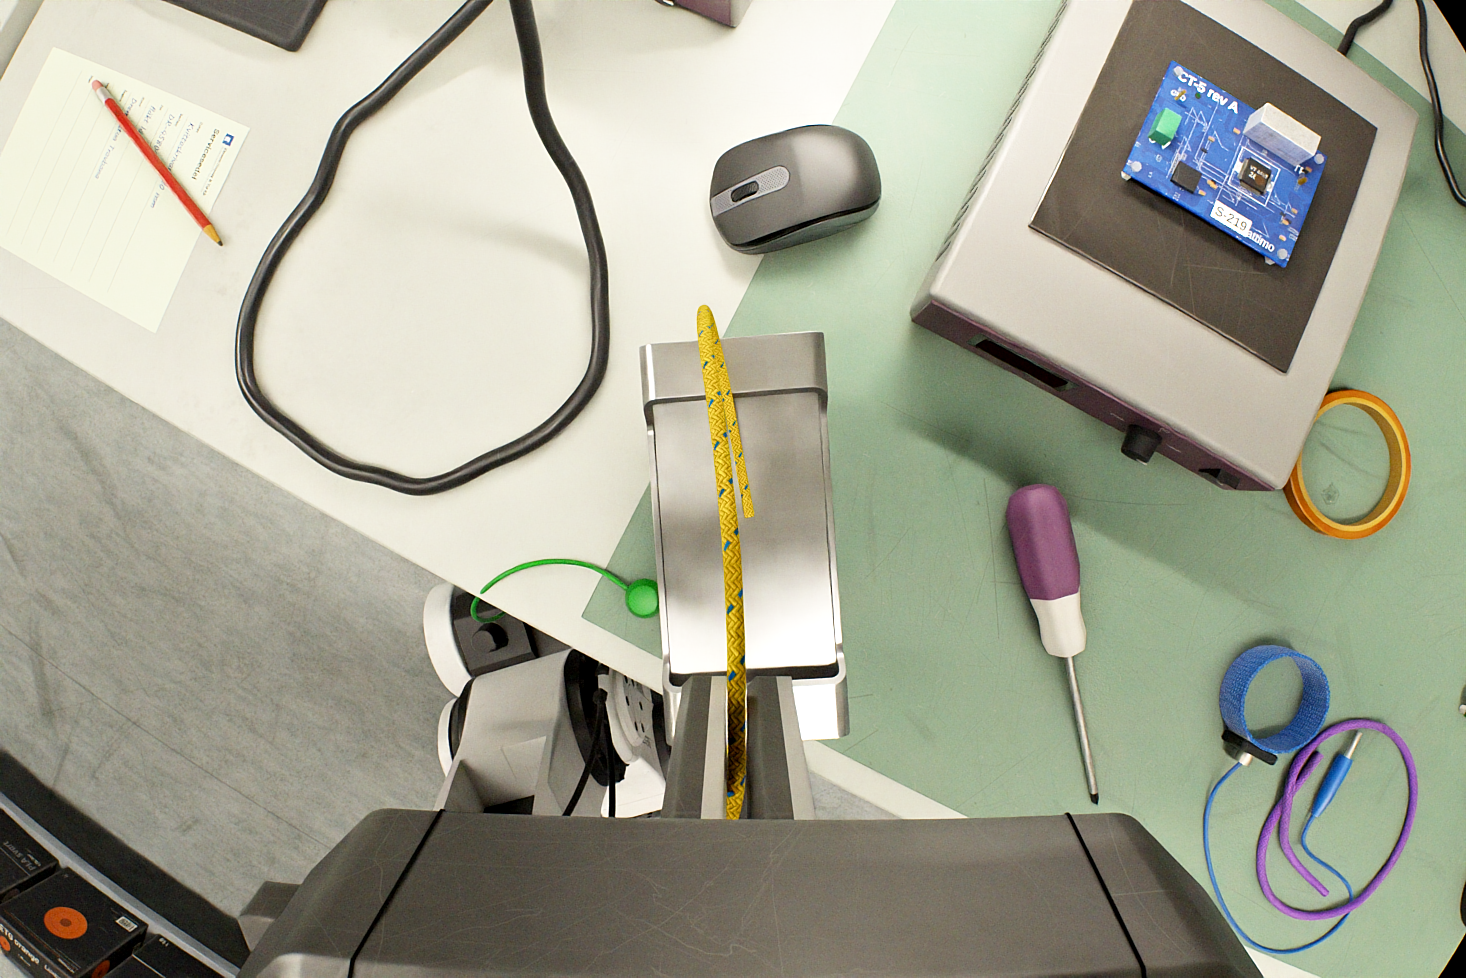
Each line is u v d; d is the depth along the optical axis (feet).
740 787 0.477
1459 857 1.395
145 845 4.616
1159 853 0.256
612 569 1.461
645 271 1.454
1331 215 1.183
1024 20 1.407
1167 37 1.189
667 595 0.902
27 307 1.513
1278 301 1.191
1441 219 1.374
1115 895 0.234
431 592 4.029
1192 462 1.317
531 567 1.474
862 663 1.445
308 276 1.482
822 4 1.429
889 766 1.446
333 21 1.470
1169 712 1.421
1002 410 1.424
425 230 1.470
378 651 4.514
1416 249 1.379
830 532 0.892
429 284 1.472
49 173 1.504
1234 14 1.192
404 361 1.477
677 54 1.443
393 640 4.509
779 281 1.437
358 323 1.479
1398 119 1.181
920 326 1.428
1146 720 1.424
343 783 4.542
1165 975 0.204
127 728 4.603
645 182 1.451
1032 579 1.353
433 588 4.079
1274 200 1.157
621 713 2.360
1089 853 0.253
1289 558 1.405
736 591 0.472
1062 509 1.312
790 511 0.894
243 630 4.550
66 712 4.623
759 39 1.436
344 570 4.514
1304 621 1.406
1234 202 1.161
